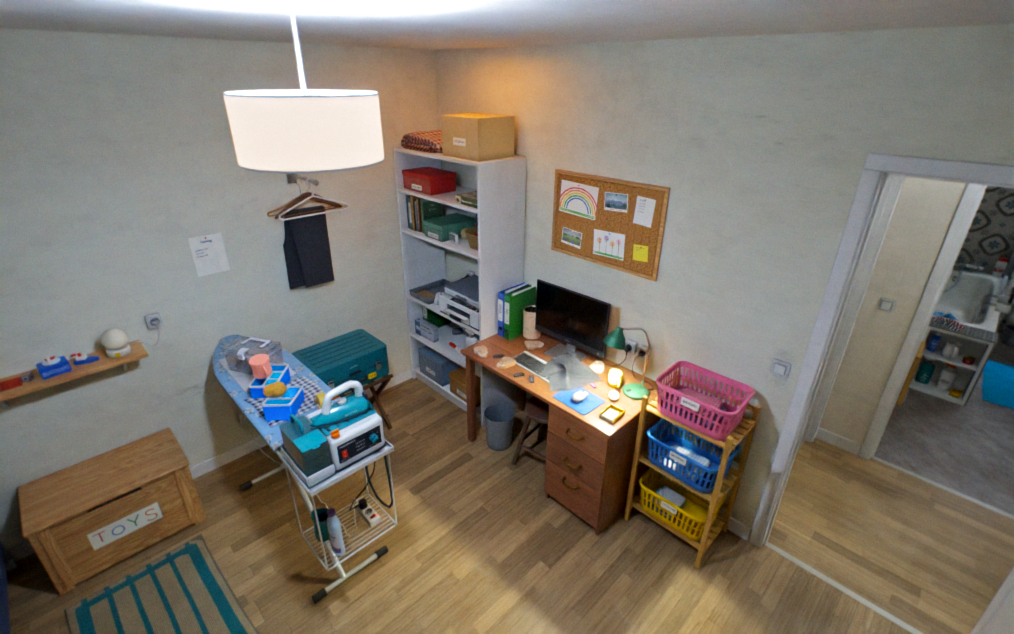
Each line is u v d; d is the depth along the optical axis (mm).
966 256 5041
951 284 5094
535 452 3153
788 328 2269
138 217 2526
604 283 2955
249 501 2979
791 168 2070
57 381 2328
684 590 2485
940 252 2756
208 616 2342
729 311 2447
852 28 1709
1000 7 1187
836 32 1834
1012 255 4778
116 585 2479
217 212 2776
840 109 1893
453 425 3642
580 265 3048
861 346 3182
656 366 2861
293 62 2815
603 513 2729
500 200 3041
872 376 3187
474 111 3318
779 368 2335
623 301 2894
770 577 2554
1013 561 2651
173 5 1287
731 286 2403
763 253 2251
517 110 3046
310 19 1586
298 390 2408
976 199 2597
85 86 2237
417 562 2615
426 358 3972
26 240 2256
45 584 2486
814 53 1900
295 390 2407
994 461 3346
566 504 2868
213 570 2560
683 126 2343
